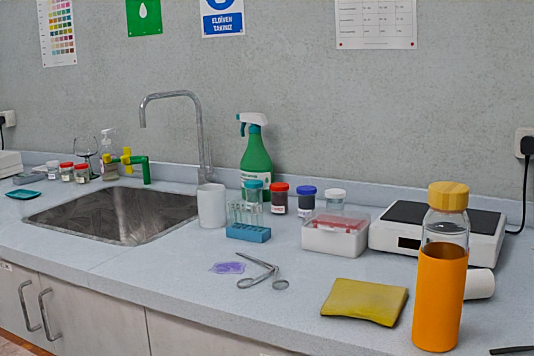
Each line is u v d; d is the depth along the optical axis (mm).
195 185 1647
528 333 709
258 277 964
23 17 1956
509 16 1026
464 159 1186
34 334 1339
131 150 1814
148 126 1736
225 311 870
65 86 1920
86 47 1798
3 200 1642
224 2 1432
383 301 820
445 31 1122
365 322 798
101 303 1115
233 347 925
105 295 1098
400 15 1170
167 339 1023
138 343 1082
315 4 1286
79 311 1175
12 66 2081
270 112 1459
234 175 1559
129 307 1062
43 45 1928
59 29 1851
